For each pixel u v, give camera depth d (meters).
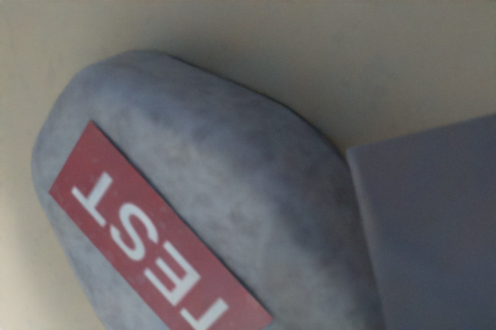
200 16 0.098
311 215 0.084
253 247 0.087
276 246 0.085
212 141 0.086
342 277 0.084
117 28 0.105
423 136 0.050
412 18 0.083
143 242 0.096
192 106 0.089
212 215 0.089
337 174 0.088
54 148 0.099
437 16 0.082
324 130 0.094
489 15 0.079
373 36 0.087
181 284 0.095
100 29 0.107
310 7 0.089
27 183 0.127
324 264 0.084
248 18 0.094
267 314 0.089
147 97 0.090
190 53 0.101
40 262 0.133
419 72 0.085
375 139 0.091
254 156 0.085
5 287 0.141
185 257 0.093
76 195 0.099
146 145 0.090
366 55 0.088
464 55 0.082
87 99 0.093
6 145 0.127
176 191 0.090
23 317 0.142
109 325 0.106
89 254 0.102
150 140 0.090
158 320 0.100
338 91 0.091
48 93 0.117
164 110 0.088
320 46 0.090
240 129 0.086
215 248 0.090
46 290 0.135
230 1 0.095
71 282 0.130
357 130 0.092
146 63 0.095
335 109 0.092
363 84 0.089
